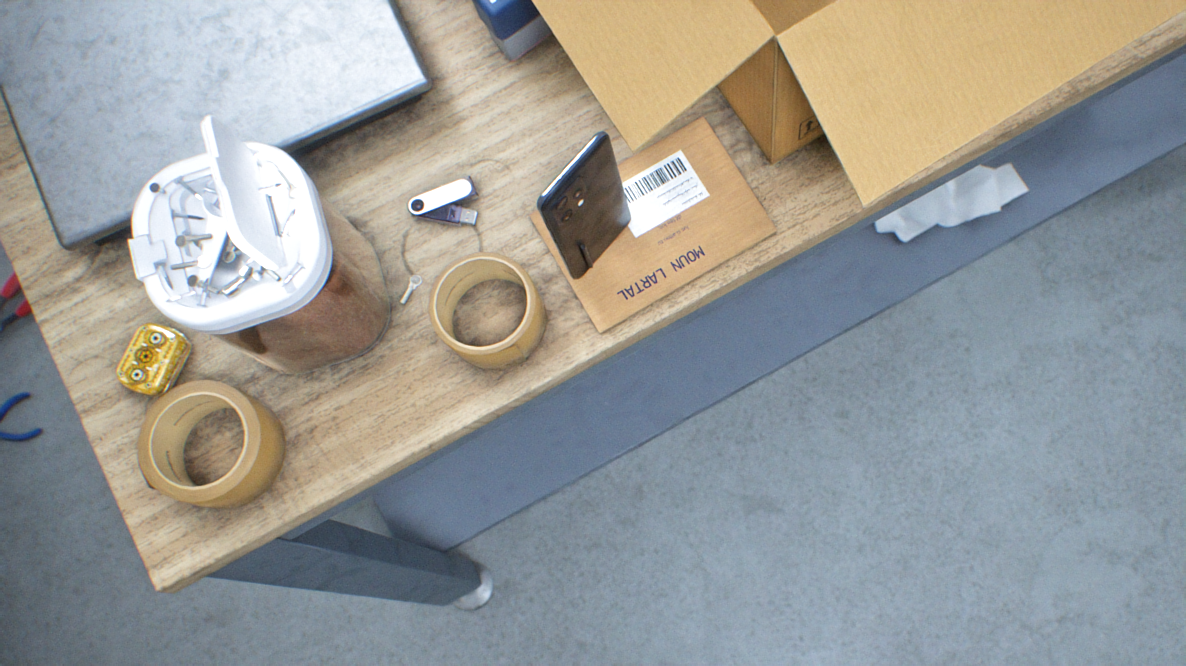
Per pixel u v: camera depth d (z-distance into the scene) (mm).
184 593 1746
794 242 913
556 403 1569
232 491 838
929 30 753
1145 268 1821
